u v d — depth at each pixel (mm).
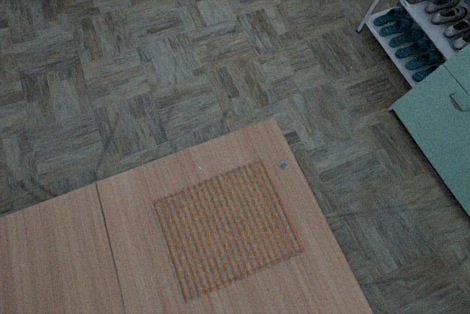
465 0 1695
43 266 856
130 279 844
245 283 842
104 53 2074
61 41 2106
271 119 1034
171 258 863
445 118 1509
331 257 870
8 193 1709
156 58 2063
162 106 1924
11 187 1721
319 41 2132
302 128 1875
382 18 1997
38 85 1972
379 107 1936
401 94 1974
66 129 1858
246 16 2211
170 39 2125
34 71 2012
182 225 897
